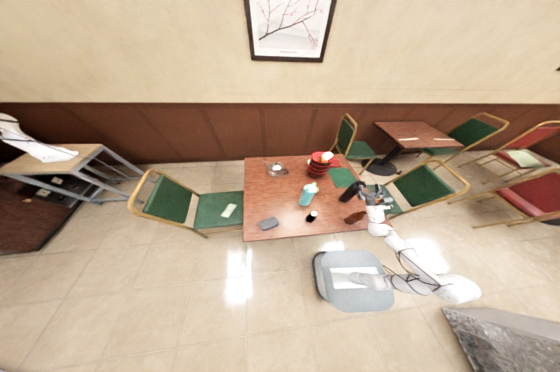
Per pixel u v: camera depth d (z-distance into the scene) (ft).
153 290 3.870
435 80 4.924
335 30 3.563
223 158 7.288
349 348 3.329
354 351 3.302
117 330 3.359
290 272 4.285
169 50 3.569
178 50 3.586
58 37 3.195
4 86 3.853
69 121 4.840
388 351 3.325
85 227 4.901
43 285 3.840
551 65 4.885
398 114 6.009
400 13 3.420
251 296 3.876
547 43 4.294
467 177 7.437
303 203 3.058
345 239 5.015
